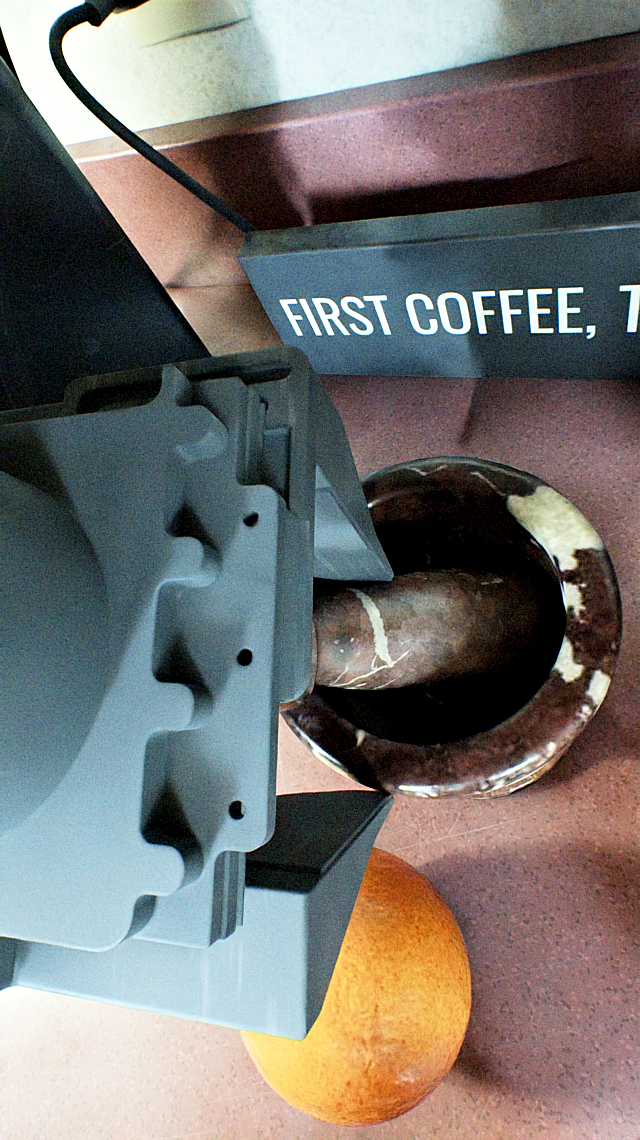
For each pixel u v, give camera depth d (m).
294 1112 0.221
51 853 0.080
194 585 0.087
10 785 0.073
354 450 0.335
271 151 0.327
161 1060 0.244
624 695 0.237
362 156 0.311
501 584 0.189
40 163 0.220
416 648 0.169
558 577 0.174
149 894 0.079
